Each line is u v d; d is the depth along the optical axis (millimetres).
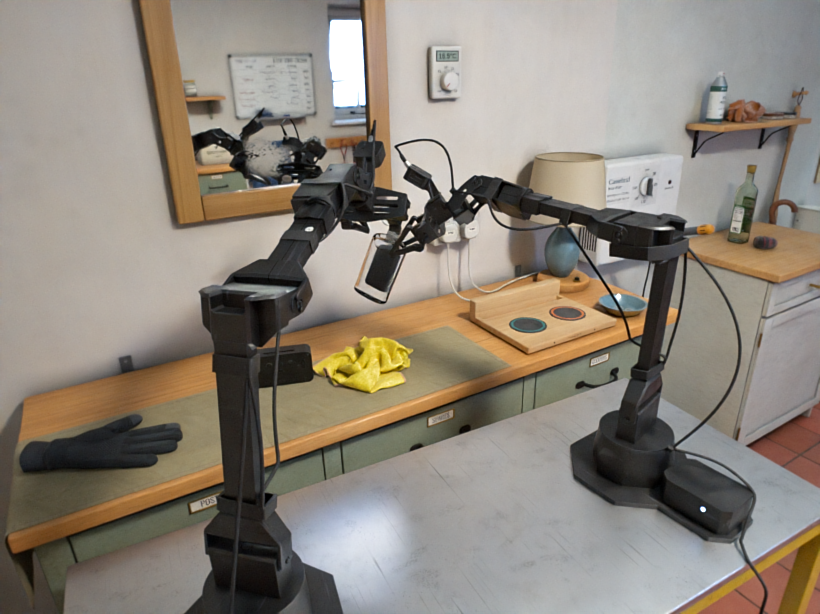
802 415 2393
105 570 803
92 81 1051
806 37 2189
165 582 783
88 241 1132
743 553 799
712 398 2085
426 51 1381
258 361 614
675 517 868
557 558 809
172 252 1223
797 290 1921
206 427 1028
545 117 1638
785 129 2312
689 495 854
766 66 2111
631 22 1694
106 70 1057
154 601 754
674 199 1918
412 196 1491
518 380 1267
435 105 1441
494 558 812
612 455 935
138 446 945
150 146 1136
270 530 637
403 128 1415
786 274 1789
